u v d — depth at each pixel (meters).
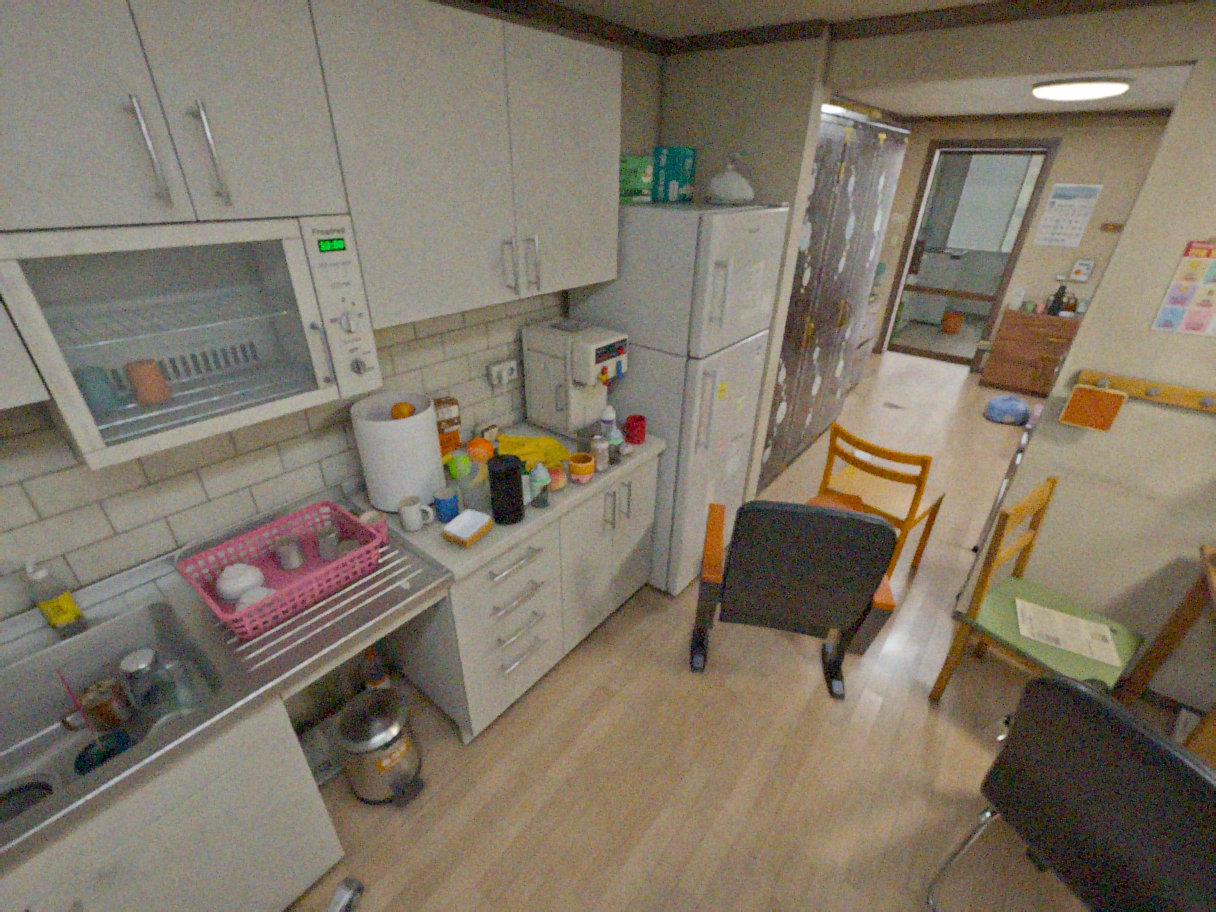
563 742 1.925
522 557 1.725
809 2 1.713
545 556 1.823
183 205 0.991
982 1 1.666
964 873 1.588
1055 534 2.116
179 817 1.098
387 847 1.619
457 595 1.542
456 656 1.654
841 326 3.486
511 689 1.914
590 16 1.916
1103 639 1.816
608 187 1.852
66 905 0.982
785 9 1.793
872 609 1.744
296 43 1.047
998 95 3.634
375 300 1.331
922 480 2.265
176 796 1.080
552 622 1.990
